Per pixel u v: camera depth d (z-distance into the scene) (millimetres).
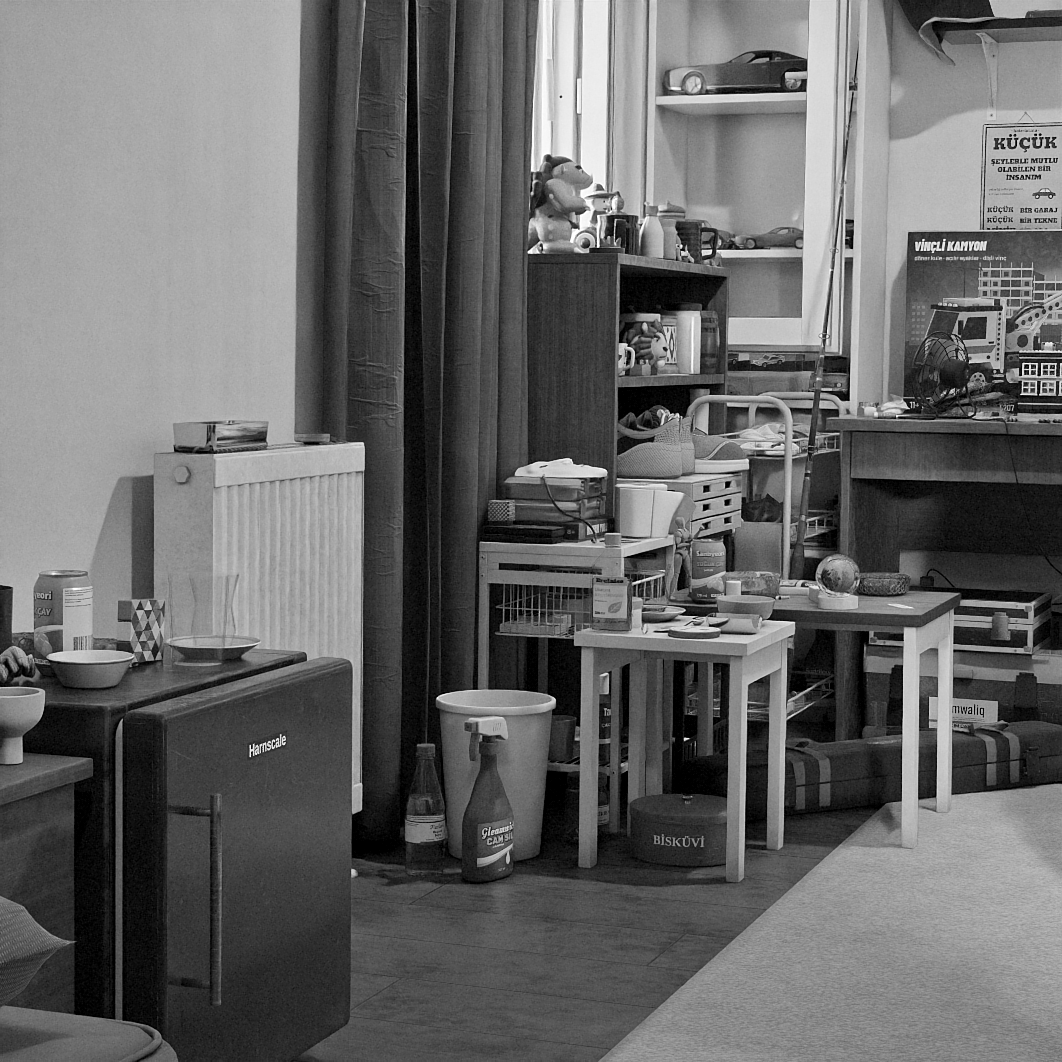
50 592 2534
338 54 3699
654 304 5193
